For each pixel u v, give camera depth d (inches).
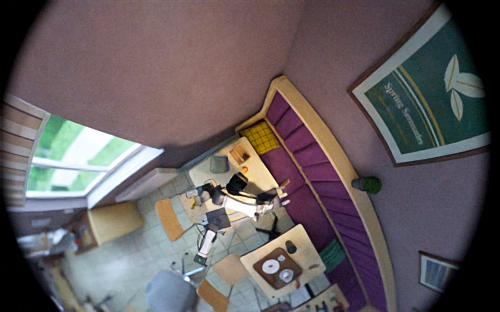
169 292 28.75
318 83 27.10
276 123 51.85
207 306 48.47
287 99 34.07
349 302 30.99
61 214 19.94
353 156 27.98
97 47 7.33
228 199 22.44
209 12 12.35
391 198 19.27
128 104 17.59
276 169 52.48
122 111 17.75
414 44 5.29
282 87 34.94
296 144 44.70
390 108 13.73
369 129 20.20
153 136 30.05
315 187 46.29
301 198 48.97
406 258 13.54
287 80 35.58
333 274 38.33
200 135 46.58
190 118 33.60
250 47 22.22
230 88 31.73
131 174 36.38
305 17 17.89
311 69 26.35
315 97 30.86
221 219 36.65
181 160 57.67
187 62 18.34
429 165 9.21
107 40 7.67
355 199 26.48
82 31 4.46
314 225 45.78
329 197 40.63
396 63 9.28
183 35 13.72
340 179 31.52
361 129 22.21
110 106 15.14
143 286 50.28
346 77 19.38
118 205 52.22
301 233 35.75
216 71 23.91
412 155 12.16
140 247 58.95
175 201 66.81
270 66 31.37
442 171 6.67
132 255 56.93
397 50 7.94
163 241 60.66
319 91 28.33
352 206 29.81
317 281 51.03
